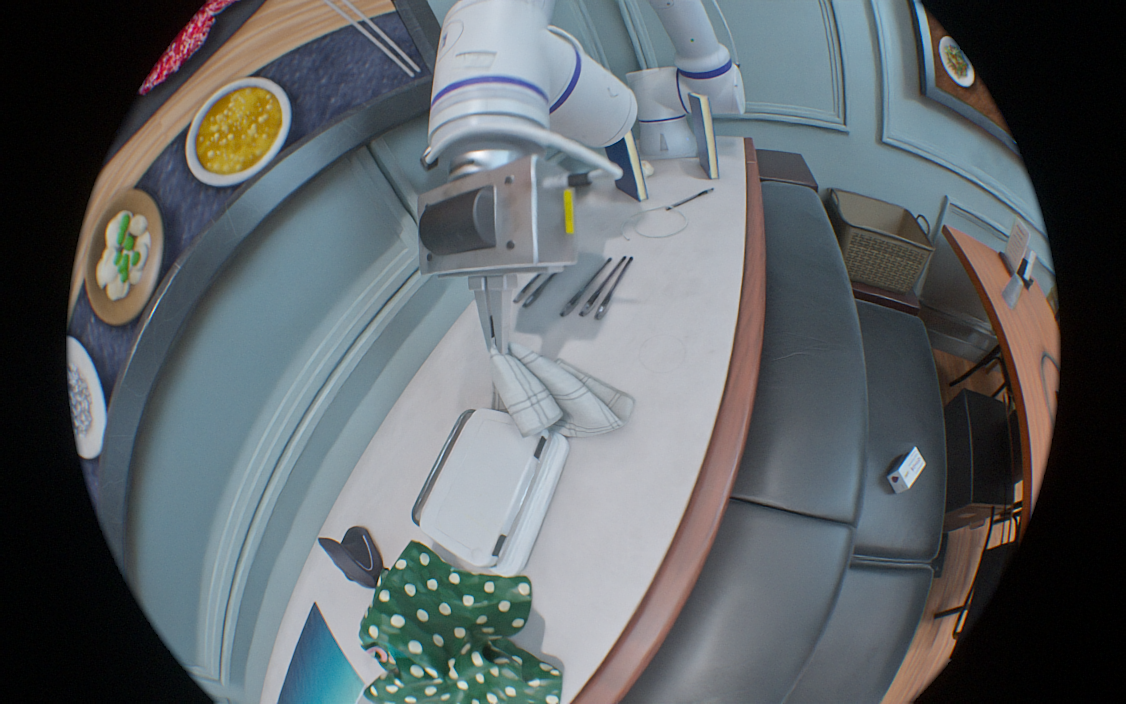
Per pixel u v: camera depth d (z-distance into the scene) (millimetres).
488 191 167
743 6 337
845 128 464
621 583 203
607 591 201
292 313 286
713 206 509
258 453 244
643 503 246
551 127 255
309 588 252
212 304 177
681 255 444
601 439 303
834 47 263
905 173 397
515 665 134
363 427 409
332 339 342
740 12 363
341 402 371
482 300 230
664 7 297
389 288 403
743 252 402
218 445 188
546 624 192
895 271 518
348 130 222
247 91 91
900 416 402
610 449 293
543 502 260
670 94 581
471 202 161
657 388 318
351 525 321
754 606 167
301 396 304
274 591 214
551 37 153
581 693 133
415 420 415
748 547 211
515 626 179
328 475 352
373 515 324
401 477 354
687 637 174
